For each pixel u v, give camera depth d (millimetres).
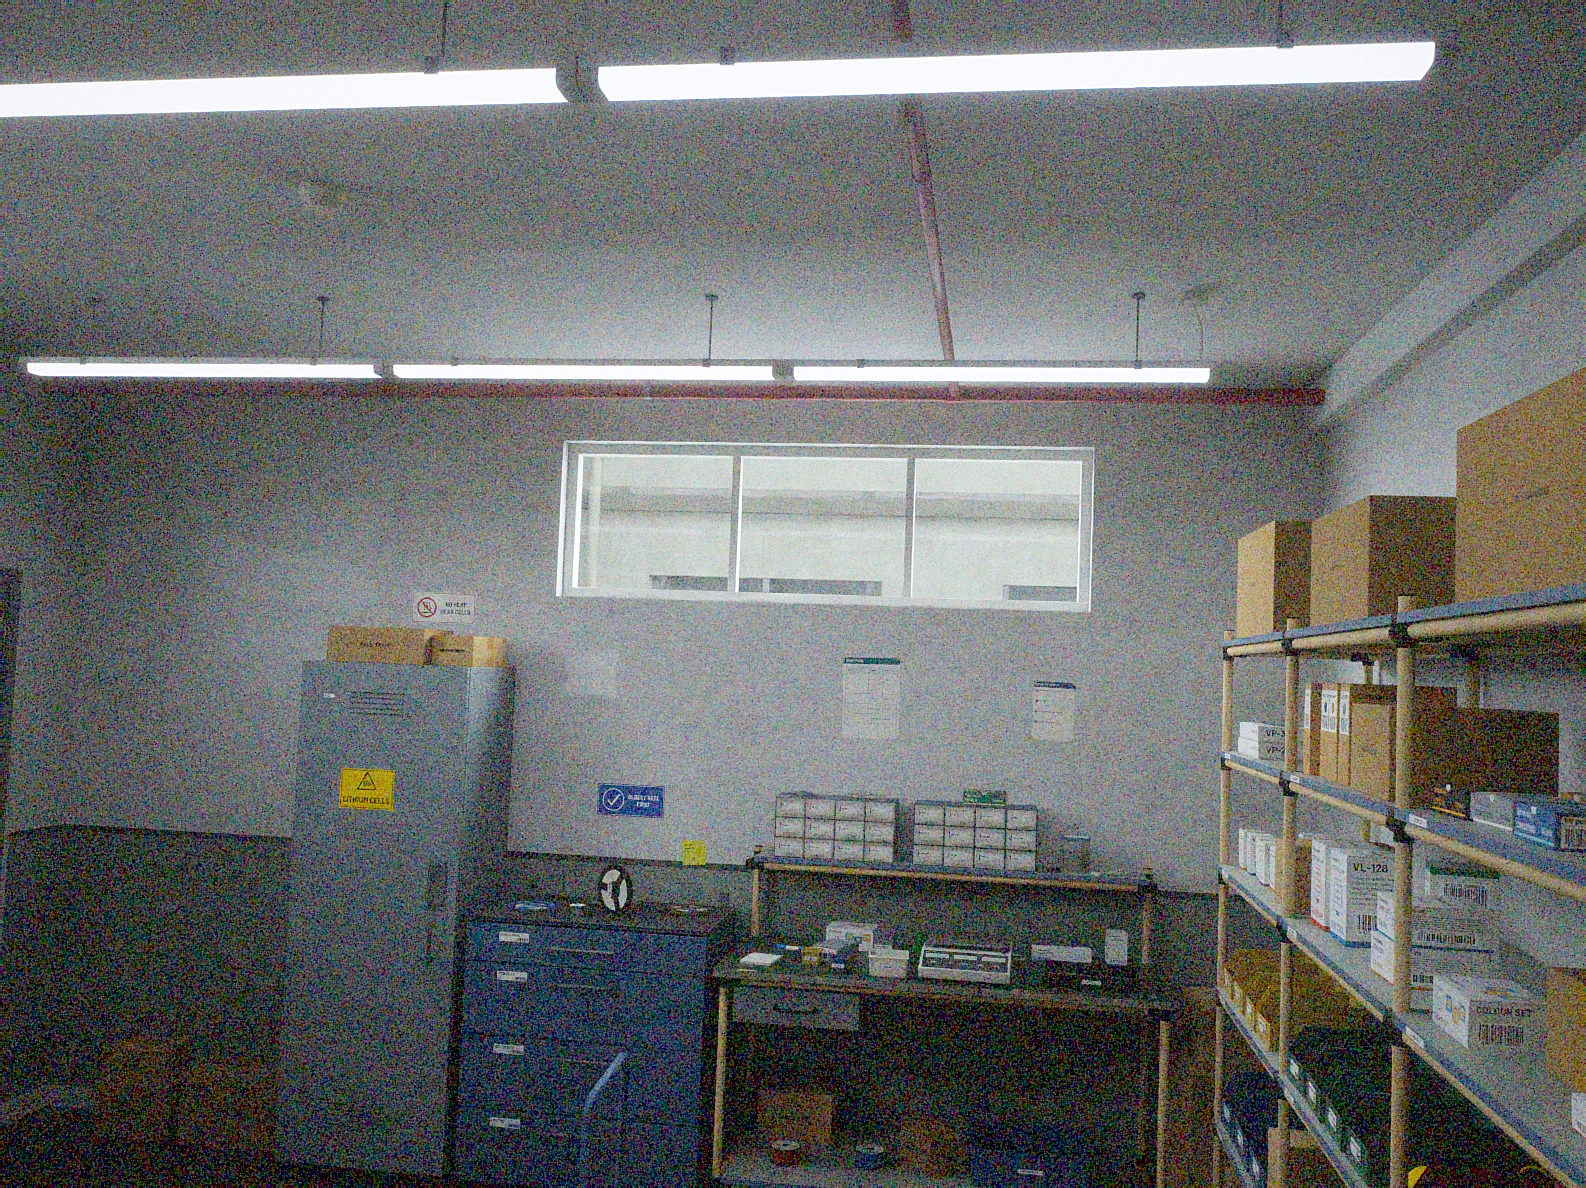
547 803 5122
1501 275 2927
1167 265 3447
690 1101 4458
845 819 4753
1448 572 2556
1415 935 2441
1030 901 4836
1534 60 2262
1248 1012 3589
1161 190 2924
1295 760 3176
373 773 4720
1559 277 2792
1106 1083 4760
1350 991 2554
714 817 5024
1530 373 2931
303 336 4591
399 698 4722
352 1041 4673
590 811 5095
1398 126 2547
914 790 4921
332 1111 4669
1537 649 2739
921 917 4890
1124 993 4235
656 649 5095
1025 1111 4795
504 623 5190
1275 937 4706
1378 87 2386
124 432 5477
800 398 4781
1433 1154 2431
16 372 5074
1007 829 4669
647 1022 4495
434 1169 4603
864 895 4925
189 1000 5289
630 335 4401
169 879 5331
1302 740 3633
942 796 4904
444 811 4673
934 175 2888
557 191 3075
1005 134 2655
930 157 2788
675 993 4487
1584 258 2674
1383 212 3007
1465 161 2702
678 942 4496
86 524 5477
